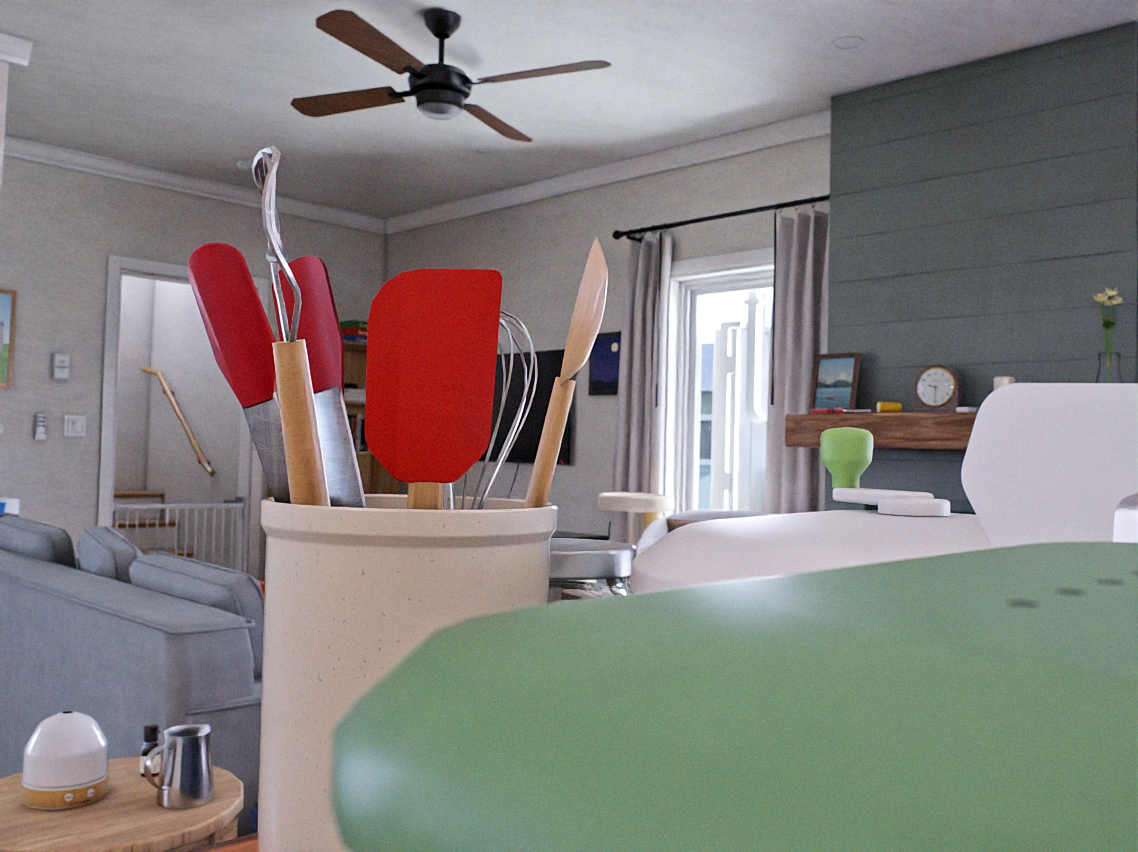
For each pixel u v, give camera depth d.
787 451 4.465
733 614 0.097
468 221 6.338
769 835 0.060
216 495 6.629
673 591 0.120
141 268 5.719
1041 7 3.419
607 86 4.293
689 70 4.089
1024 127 3.748
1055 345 3.641
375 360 0.406
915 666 0.076
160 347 7.338
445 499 0.519
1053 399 0.277
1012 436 0.284
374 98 3.755
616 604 0.113
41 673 2.489
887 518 0.435
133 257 5.702
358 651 0.414
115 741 2.152
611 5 3.513
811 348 4.414
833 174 4.309
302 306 0.535
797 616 0.093
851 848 0.056
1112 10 3.421
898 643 0.081
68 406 5.446
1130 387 0.263
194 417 6.901
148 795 1.594
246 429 6.243
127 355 7.319
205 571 2.396
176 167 5.706
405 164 5.547
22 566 2.794
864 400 4.166
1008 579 0.127
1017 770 0.059
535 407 5.749
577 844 0.067
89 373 5.527
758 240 4.805
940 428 3.744
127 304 7.319
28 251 5.300
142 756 1.679
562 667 0.085
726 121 4.699
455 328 0.411
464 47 3.914
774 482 4.534
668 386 5.157
